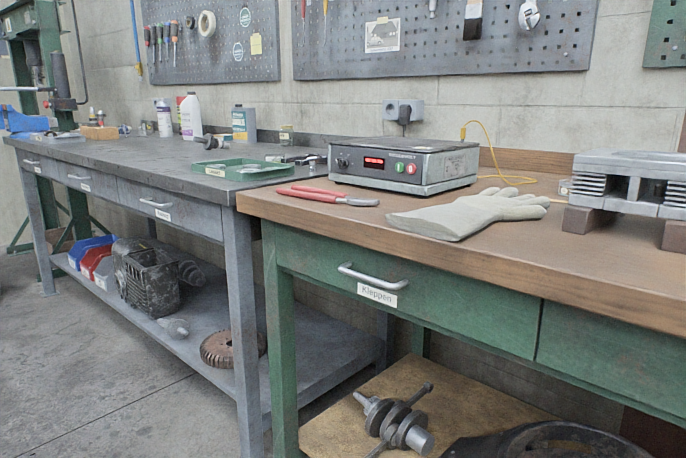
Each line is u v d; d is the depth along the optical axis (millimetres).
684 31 1016
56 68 2592
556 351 619
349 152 1035
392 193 994
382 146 970
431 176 921
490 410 1333
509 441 959
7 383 1822
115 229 3714
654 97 1095
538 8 1179
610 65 1142
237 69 2145
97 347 2084
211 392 1768
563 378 634
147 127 2849
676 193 619
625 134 1151
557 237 684
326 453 1171
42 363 1958
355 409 1336
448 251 662
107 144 1996
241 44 2086
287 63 1934
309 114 1908
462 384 1453
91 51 3299
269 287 1057
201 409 1672
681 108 1064
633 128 1137
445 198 945
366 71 1636
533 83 1276
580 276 544
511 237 684
